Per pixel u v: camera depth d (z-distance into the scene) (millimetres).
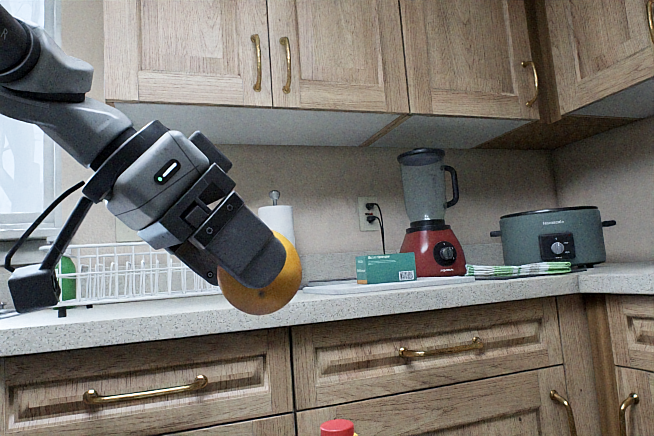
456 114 1293
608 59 1214
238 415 739
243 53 1116
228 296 329
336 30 1207
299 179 1470
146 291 1265
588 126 1504
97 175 279
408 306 832
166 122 1176
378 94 1221
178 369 726
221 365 747
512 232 1350
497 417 897
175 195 279
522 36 1411
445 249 1257
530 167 1776
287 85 1116
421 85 1268
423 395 846
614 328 912
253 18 1136
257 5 1144
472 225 1656
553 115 1429
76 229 297
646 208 1459
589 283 935
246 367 756
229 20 1122
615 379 925
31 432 646
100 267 1254
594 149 1633
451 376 869
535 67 1354
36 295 283
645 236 1465
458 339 887
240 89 1102
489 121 1372
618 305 902
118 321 678
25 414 651
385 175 1570
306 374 782
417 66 1272
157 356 712
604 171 1598
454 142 1587
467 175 1677
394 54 1253
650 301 840
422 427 837
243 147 1425
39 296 284
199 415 720
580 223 1270
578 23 1297
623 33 1165
